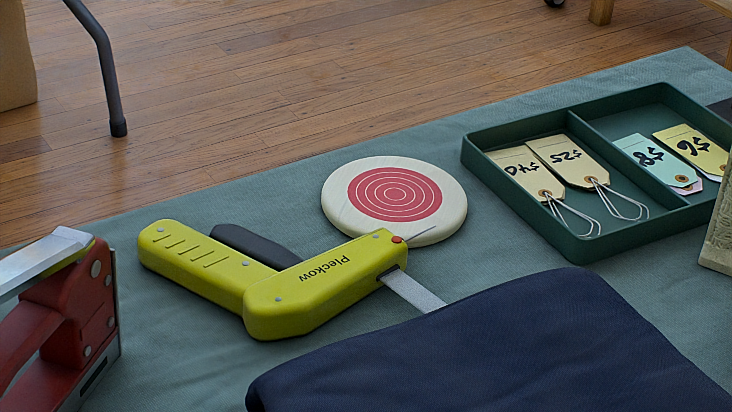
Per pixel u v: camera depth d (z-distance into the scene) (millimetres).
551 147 918
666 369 645
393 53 2586
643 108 981
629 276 807
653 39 2718
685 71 1043
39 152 2197
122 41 2551
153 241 766
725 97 1011
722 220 798
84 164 2176
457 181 884
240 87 2430
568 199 869
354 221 820
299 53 2559
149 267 773
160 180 2151
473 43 2646
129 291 761
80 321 650
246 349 725
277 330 724
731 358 747
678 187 888
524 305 680
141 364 709
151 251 764
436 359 650
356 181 858
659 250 832
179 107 2353
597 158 916
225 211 836
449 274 796
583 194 875
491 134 910
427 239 814
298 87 2445
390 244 776
